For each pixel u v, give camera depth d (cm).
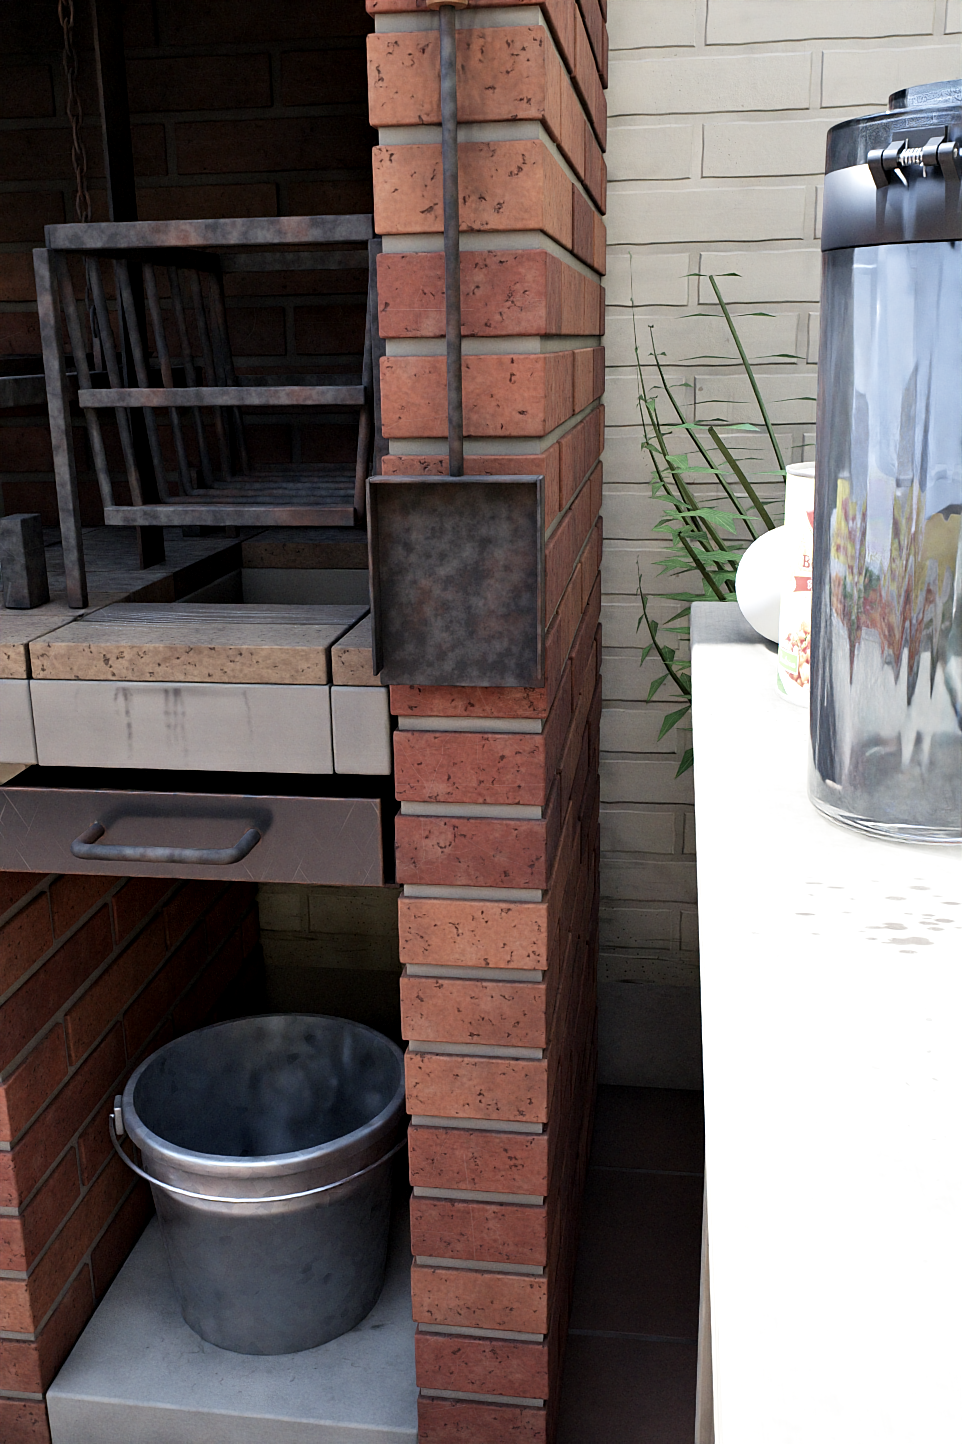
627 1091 189.4
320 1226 127.0
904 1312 22.6
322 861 106.4
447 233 87.6
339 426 161.8
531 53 87.0
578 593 131.1
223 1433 125.3
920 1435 20.1
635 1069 189.9
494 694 99.4
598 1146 176.7
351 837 105.4
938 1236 24.5
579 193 118.5
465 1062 108.4
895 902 38.9
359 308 157.5
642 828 179.8
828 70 151.5
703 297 160.1
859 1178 26.2
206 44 152.4
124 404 112.2
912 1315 22.6
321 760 102.9
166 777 133.1
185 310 160.8
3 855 110.5
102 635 105.9
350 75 150.6
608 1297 148.9
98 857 103.3
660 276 160.1
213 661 102.2
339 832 105.5
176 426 133.1
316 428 162.3
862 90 151.5
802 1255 24.1
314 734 102.4
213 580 146.8
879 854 42.5
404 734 101.3
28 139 158.0
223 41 151.8
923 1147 27.2
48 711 105.1
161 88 154.0
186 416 164.8
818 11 150.0
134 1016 147.2
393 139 90.3
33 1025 123.8
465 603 95.2
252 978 188.3
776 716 58.1
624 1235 159.1
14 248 162.1
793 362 160.6
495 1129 110.4
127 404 112.2
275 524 113.2
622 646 173.3
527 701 99.2
